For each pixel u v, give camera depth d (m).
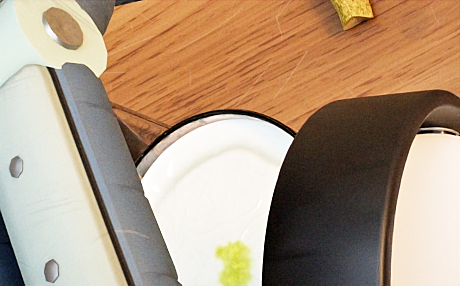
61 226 0.106
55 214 0.106
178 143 0.372
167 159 0.373
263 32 0.475
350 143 0.142
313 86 0.458
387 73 0.442
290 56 0.466
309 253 0.135
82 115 0.112
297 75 0.462
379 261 0.130
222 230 0.357
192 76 0.488
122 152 0.113
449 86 0.428
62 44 0.117
